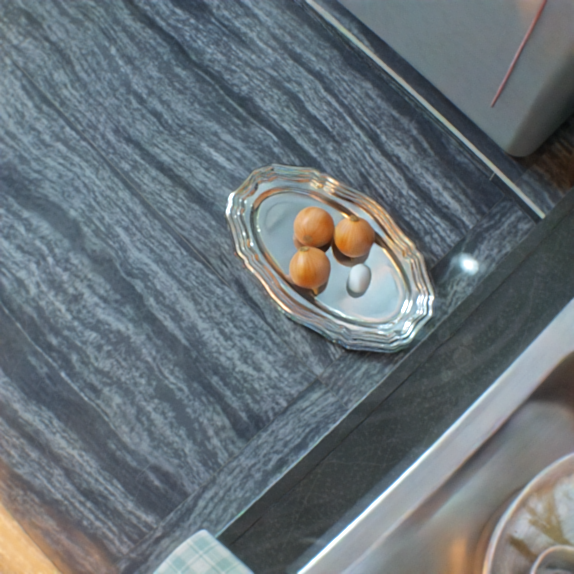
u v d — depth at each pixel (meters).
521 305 0.793
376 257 1.650
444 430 0.769
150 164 1.699
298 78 1.736
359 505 0.755
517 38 1.259
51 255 1.662
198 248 1.660
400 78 1.679
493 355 0.783
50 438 1.583
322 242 1.605
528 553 0.824
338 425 0.771
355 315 1.626
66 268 1.656
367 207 1.646
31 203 1.686
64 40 1.767
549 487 0.831
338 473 0.762
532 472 0.949
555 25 1.154
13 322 1.634
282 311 1.609
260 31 1.762
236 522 0.754
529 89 1.346
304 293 1.635
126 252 1.660
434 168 1.689
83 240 1.667
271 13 1.771
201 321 1.629
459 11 1.336
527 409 0.963
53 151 1.710
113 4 1.785
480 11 1.287
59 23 1.777
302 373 1.604
